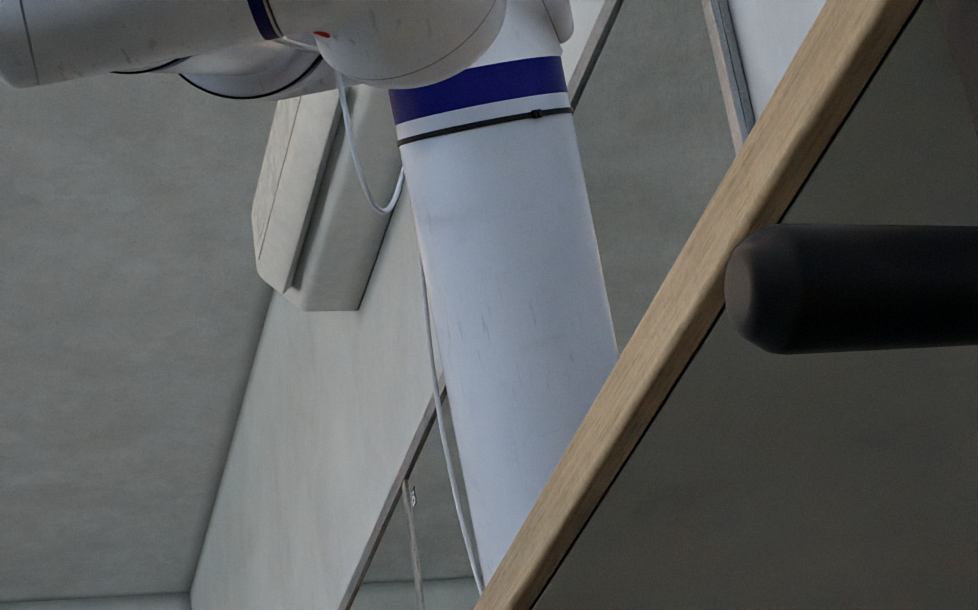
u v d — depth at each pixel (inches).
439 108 62.49
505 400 62.68
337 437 193.35
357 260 175.67
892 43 24.55
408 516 162.85
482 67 62.20
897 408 33.54
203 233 212.58
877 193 27.45
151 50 41.79
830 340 17.54
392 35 42.12
